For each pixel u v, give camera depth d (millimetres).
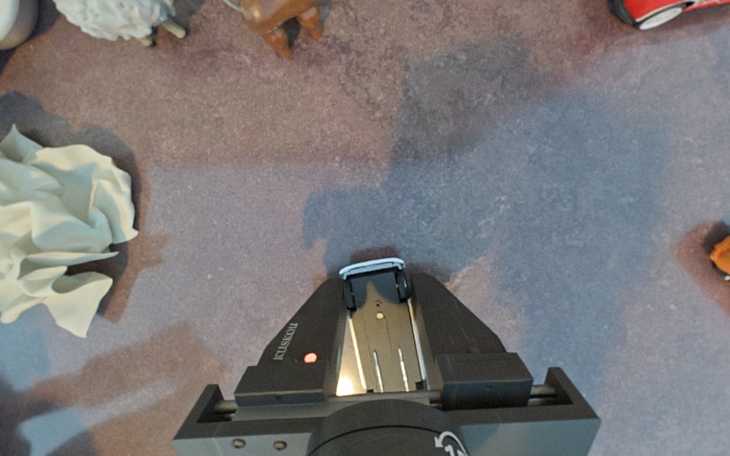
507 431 90
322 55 176
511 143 177
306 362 108
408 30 173
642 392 188
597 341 186
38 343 201
